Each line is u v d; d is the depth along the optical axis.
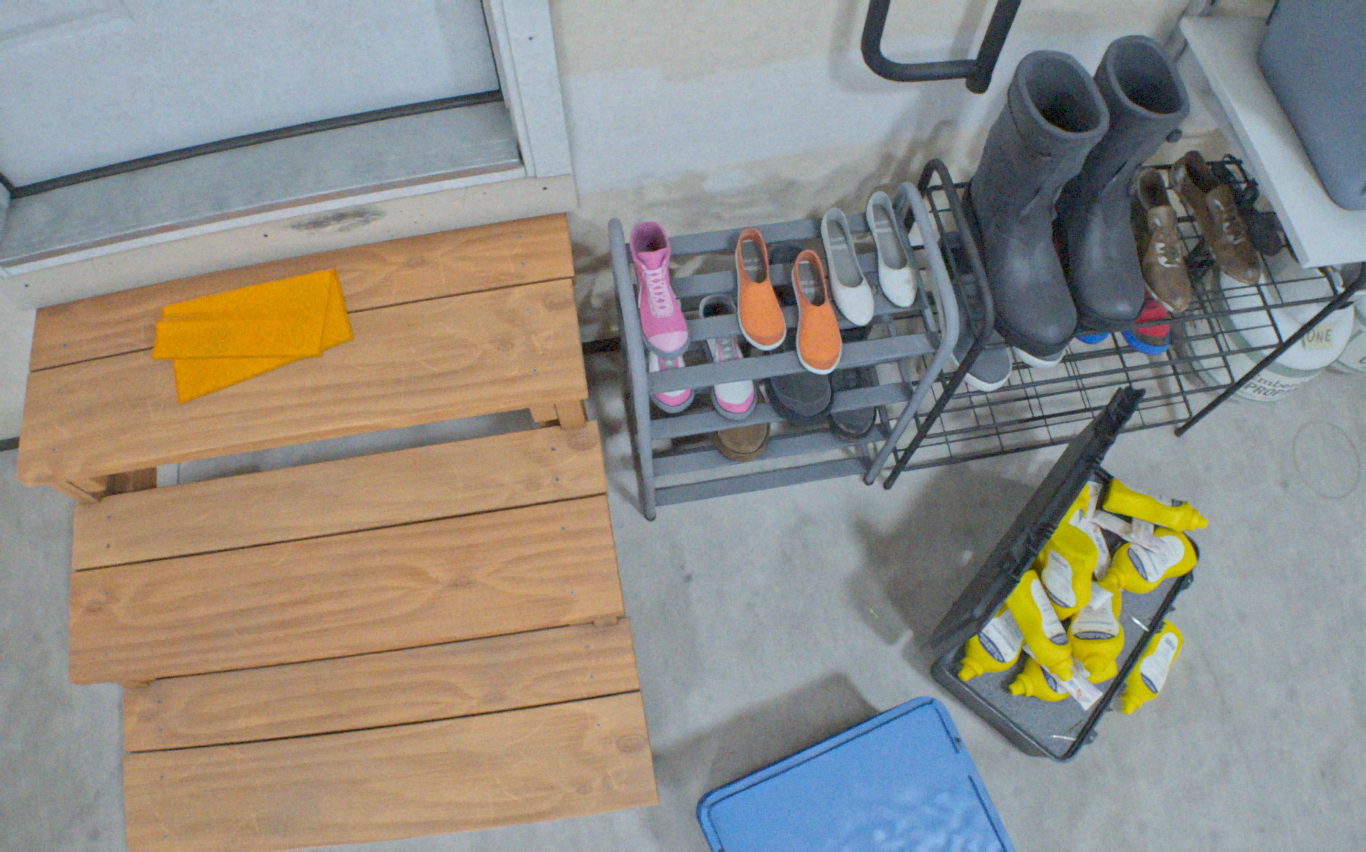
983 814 1.297
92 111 1.159
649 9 1.097
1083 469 1.375
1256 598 1.737
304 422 1.308
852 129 1.382
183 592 1.381
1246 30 1.172
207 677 1.497
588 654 1.529
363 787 1.438
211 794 1.423
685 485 1.771
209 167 1.270
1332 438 1.871
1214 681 1.675
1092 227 1.244
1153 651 1.632
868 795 1.308
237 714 1.476
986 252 1.283
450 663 1.519
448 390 1.329
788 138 1.380
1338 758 1.611
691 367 1.290
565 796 1.442
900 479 1.826
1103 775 1.612
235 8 1.067
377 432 1.849
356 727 1.476
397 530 1.426
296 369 1.339
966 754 1.330
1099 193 1.211
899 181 1.531
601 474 1.466
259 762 1.446
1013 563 1.268
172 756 1.443
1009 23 1.117
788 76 1.251
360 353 1.350
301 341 1.354
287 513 1.434
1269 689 1.667
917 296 1.338
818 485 1.820
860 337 1.580
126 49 1.078
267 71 1.179
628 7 1.088
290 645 1.355
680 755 1.628
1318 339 1.602
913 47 1.229
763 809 1.300
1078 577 1.433
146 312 1.375
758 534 1.782
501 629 1.375
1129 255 1.255
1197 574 1.756
